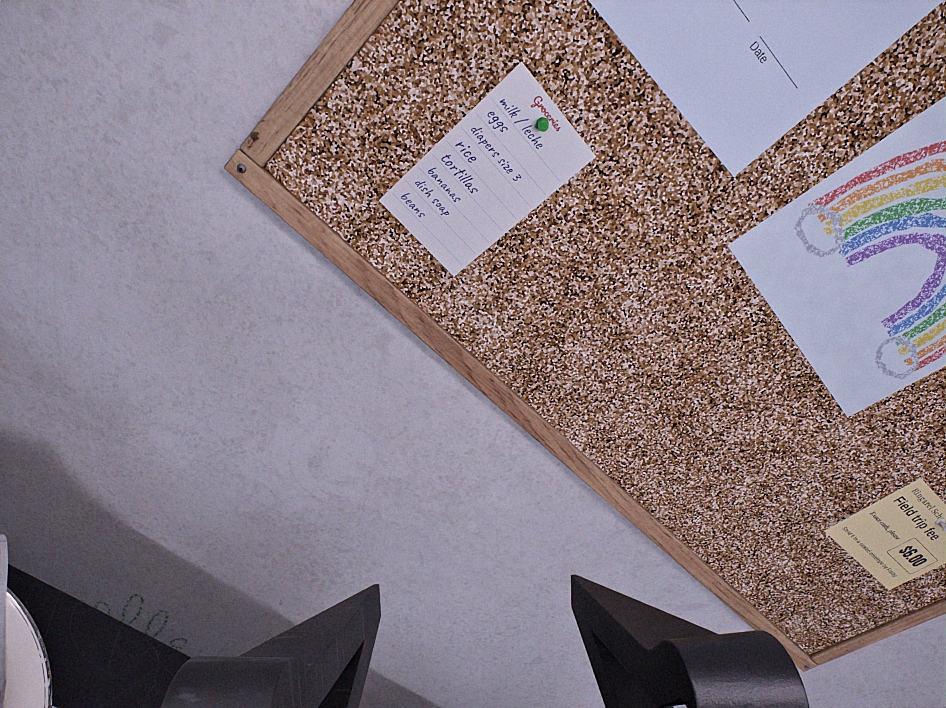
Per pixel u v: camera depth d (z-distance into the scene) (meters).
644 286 0.510
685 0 0.401
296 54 0.438
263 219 0.504
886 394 0.556
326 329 0.557
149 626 0.805
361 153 0.461
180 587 0.760
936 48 0.410
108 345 0.575
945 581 0.684
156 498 0.680
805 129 0.440
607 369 0.554
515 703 0.868
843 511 0.634
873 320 0.517
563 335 0.537
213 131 0.469
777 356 0.540
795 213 0.472
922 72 0.418
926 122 0.434
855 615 0.720
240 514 0.688
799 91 0.427
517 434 0.612
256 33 0.432
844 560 0.672
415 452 0.630
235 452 0.639
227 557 0.727
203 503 0.681
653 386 0.562
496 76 0.430
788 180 0.460
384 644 0.806
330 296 0.539
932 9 0.399
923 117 0.433
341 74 0.433
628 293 0.514
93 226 0.513
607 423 0.586
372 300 0.540
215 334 0.564
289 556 0.722
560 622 0.768
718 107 0.434
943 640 0.757
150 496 0.678
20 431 0.636
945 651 0.769
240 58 0.441
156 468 0.656
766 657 0.105
